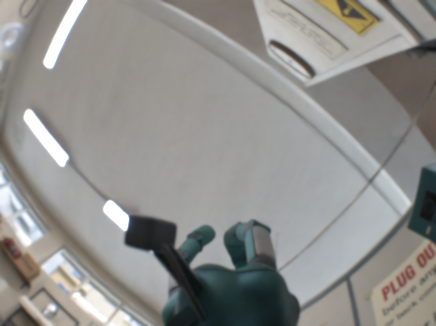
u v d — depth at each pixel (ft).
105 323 8.779
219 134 7.784
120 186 9.253
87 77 8.465
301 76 4.968
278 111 7.168
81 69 8.452
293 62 3.575
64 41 8.358
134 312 10.384
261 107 7.263
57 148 9.518
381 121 5.128
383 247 2.778
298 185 7.568
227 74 7.250
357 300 2.489
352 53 1.615
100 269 10.878
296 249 8.126
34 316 5.208
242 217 8.303
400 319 1.539
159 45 7.496
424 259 1.828
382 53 1.095
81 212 10.309
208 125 7.797
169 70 7.640
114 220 9.814
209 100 7.588
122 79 8.118
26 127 10.200
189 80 7.574
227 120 7.613
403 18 0.662
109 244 10.325
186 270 0.416
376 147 5.321
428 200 0.948
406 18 0.641
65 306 7.783
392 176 5.354
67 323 7.130
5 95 9.782
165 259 0.400
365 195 7.066
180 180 8.516
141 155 8.658
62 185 10.254
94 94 8.559
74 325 7.206
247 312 0.391
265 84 7.058
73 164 9.696
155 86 7.891
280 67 5.479
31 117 9.584
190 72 7.500
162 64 7.642
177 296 0.456
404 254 2.258
